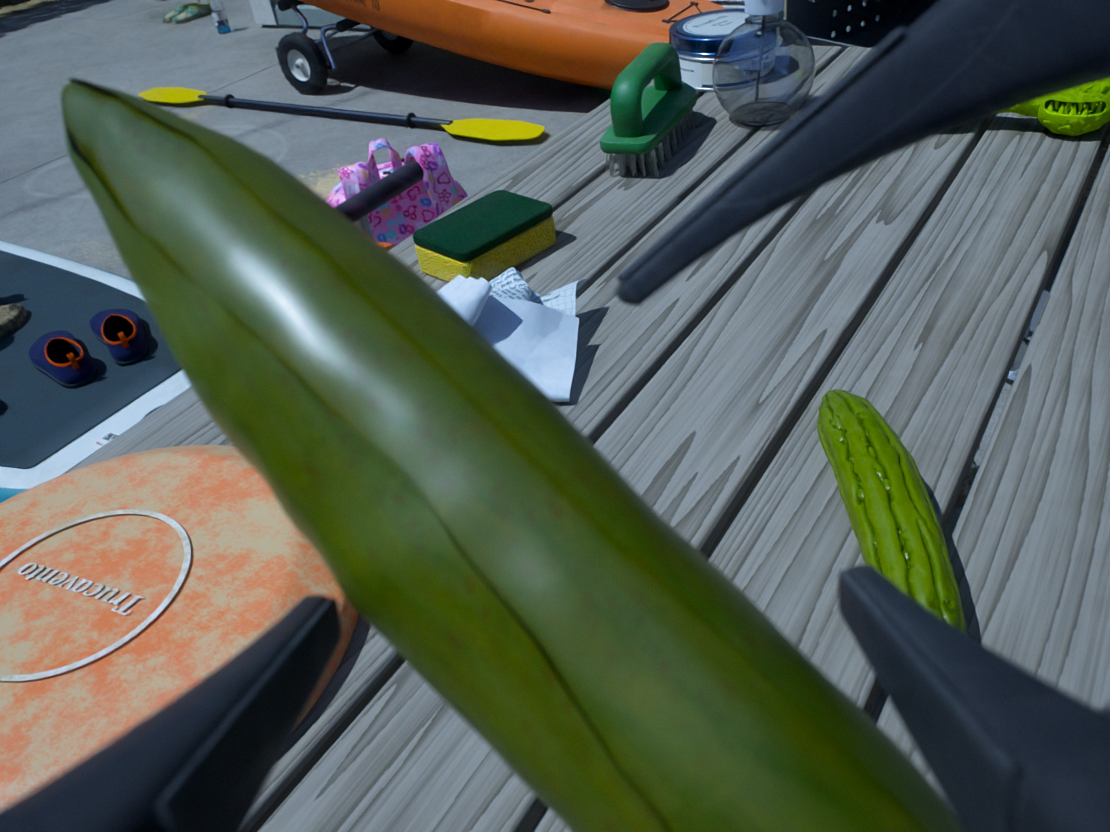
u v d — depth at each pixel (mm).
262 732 91
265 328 109
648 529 102
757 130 872
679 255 121
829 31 1955
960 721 77
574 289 597
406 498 101
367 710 388
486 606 97
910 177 734
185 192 118
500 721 100
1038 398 497
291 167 3256
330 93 3925
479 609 98
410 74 4006
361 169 1791
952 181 754
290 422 107
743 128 863
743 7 3630
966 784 76
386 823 346
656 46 819
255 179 119
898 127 117
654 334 596
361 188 1798
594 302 638
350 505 104
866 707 367
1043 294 1796
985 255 623
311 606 114
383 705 389
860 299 599
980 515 434
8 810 71
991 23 114
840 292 609
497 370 110
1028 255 616
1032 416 486
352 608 423
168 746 80
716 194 120
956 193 702
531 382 115
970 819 76
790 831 88
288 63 3901
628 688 93
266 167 123
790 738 92
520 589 97
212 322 113
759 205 119
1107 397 491
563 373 553
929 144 781
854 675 373
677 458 494
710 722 92
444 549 99
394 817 348
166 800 72
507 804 346
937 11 116
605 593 97
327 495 106
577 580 97
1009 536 422
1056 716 74
